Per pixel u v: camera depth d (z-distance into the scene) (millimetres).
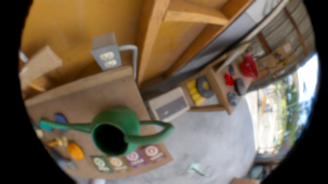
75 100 269
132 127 178
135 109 376
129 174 187
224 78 642
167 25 391
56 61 106
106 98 346
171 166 799
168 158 301
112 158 208
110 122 143
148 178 579
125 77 423
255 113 1943
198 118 1312
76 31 178
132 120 200
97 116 157
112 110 188
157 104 736
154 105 724
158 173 679
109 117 160
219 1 338
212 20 331
